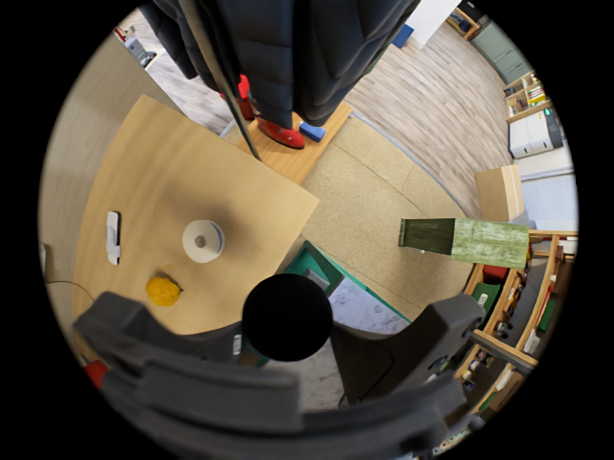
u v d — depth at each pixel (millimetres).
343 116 1023
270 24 133
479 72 1396
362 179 1151
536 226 1498
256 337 106
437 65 1276
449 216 1229
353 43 123
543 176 925
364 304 340
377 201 1160
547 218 1107
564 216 791
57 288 195
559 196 779
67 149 166
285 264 1097
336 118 1018
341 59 151
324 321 119
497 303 820
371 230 1153
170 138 329
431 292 1207
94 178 298
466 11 917
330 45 138
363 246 1147
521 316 721
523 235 452
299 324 116
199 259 308
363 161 1153
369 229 1152
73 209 247
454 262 1234
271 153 978
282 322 114
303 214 358
